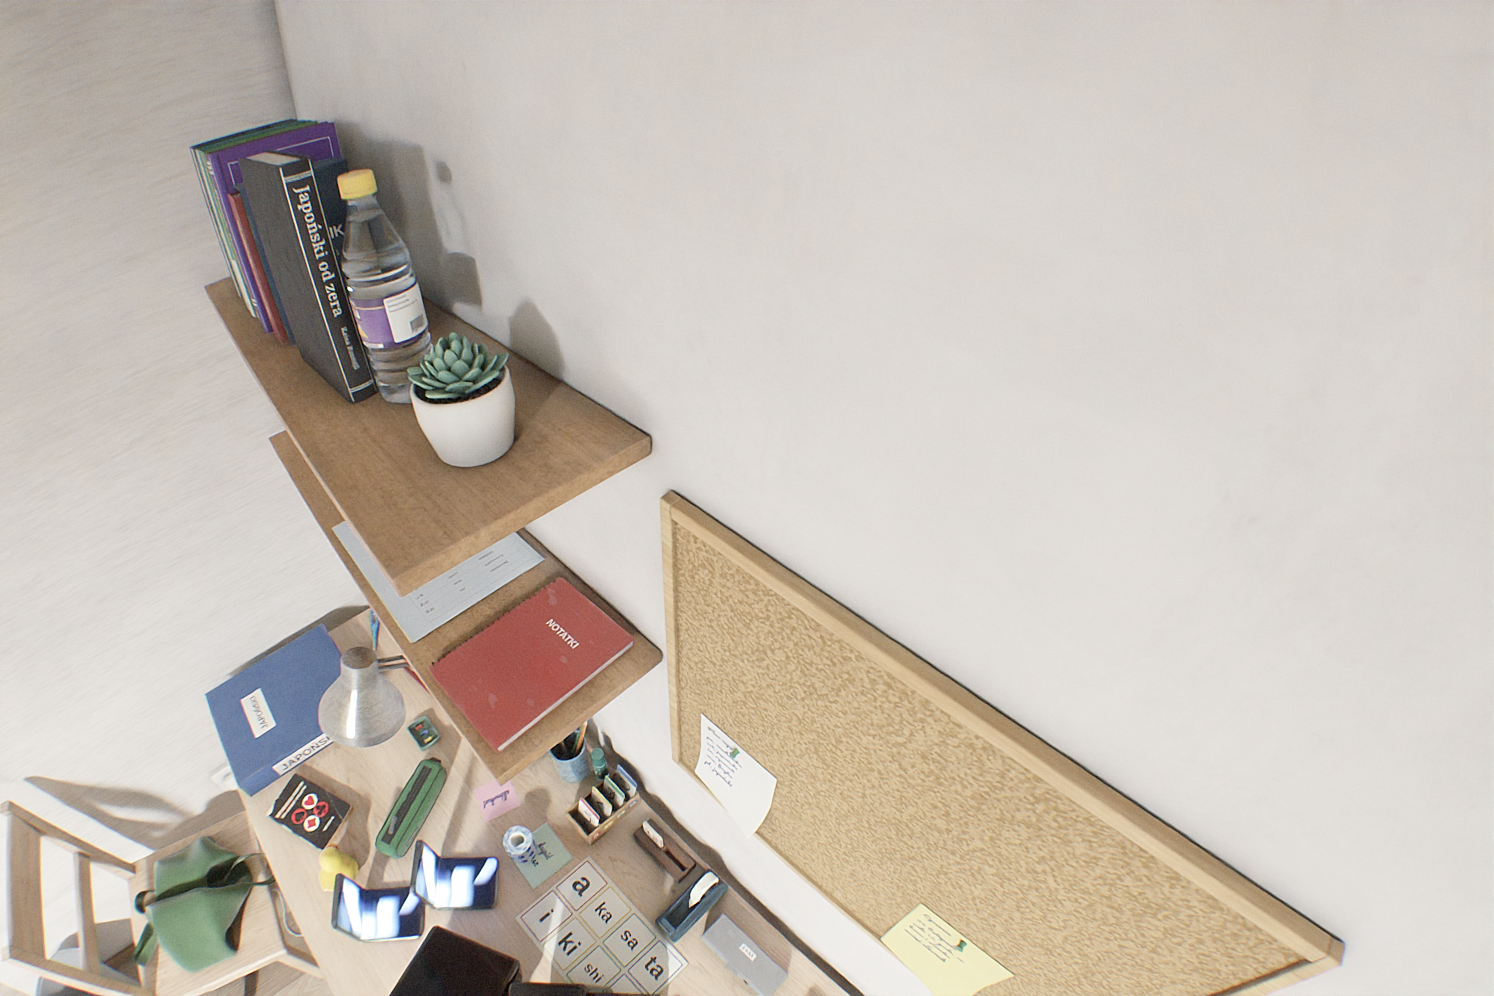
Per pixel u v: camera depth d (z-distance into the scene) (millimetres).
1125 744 323
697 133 344
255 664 1245
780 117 301
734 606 550
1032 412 282
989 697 390
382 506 461
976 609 365
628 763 1147
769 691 579
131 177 725
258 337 702
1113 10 173
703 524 519
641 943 929
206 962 997
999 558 336
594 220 453
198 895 1030
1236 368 205
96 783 1073
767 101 301
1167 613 272
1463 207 116
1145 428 244
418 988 724
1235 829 283
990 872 458
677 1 303
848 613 449
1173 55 168
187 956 977
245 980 1312
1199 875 294
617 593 766
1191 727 285
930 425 330
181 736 1220
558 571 844
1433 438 153
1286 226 168
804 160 304
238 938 1068
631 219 423
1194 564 252
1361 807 218
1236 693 258
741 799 756
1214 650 259
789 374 388
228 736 1105
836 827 618
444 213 629
